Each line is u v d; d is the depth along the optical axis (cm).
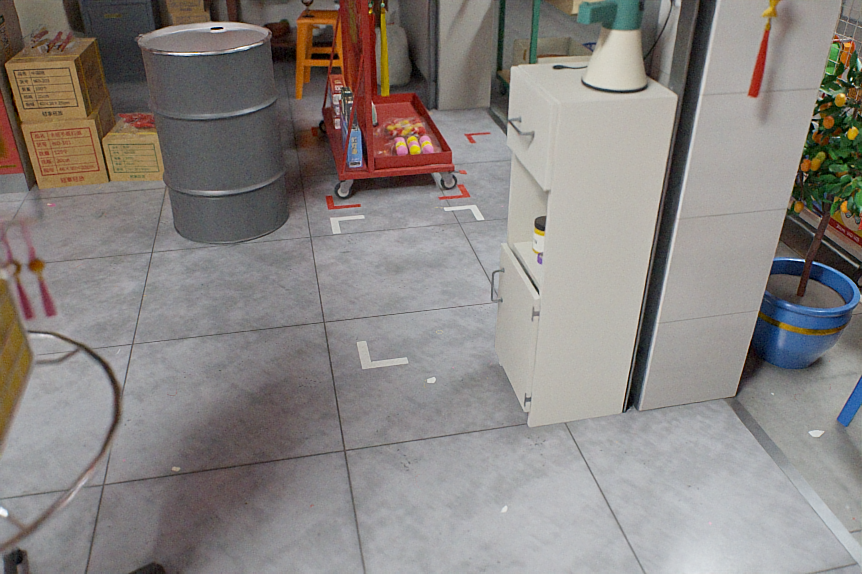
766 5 153.6
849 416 201.9
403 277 269.2
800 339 214.1
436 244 290.2
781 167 175.7
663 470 189.6
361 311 250.4
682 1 155.5
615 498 181.6
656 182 171.0
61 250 284.5
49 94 316.4
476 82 420.5
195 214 284.2
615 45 158.3
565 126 158.8
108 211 313.2
